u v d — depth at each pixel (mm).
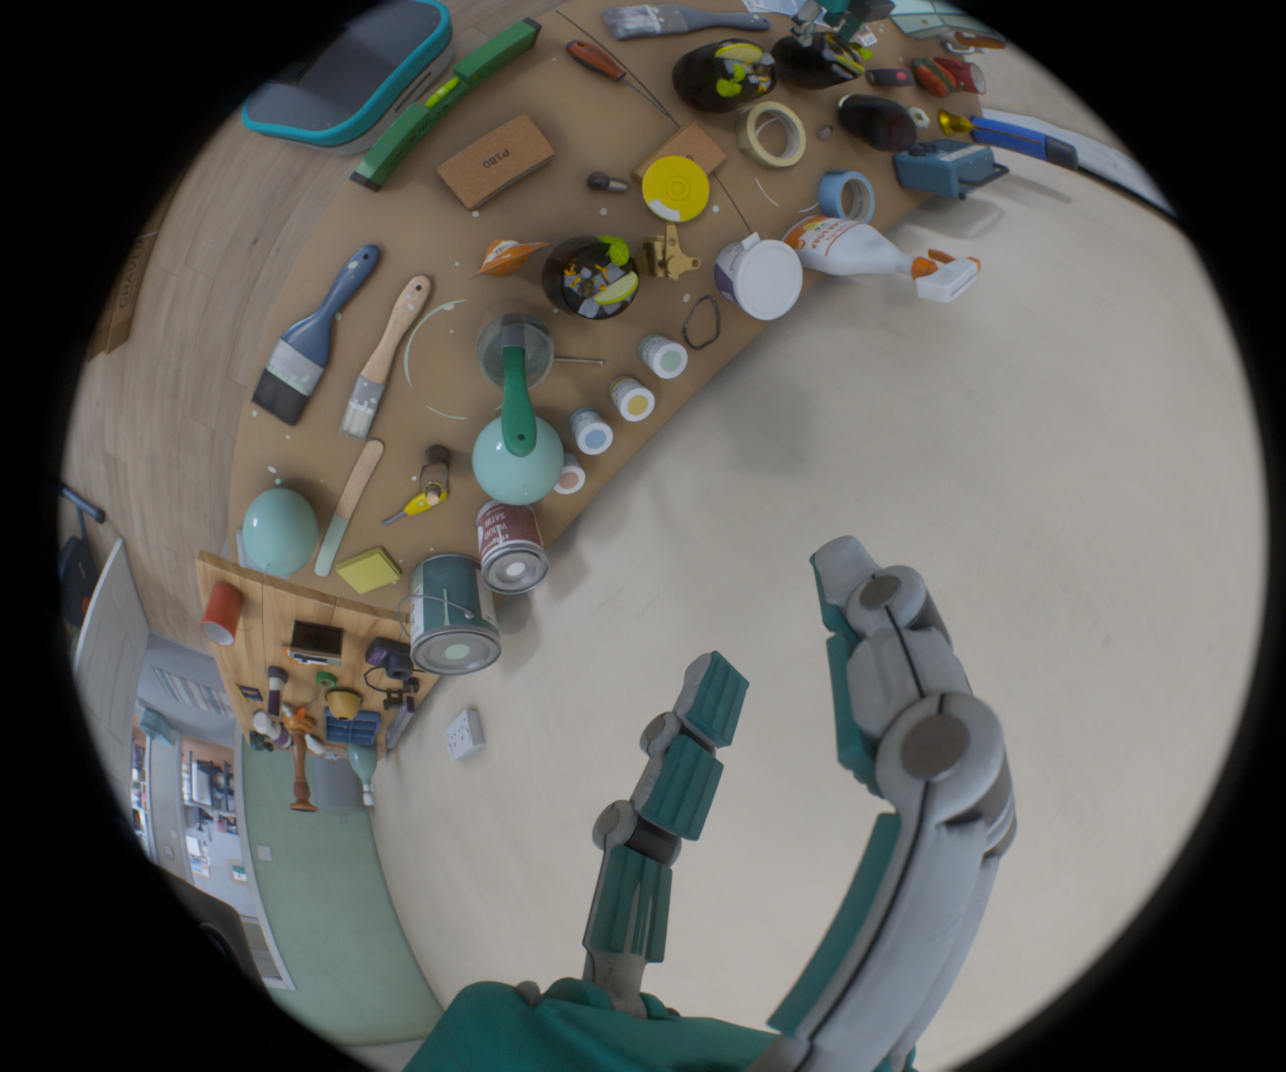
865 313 412
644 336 426
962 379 306
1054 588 200
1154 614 103
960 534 279
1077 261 168
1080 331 189
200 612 725
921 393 338
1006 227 258
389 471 386
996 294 279
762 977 194
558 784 480
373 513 411
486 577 462
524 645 633
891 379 367
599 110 181
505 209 239
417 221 204
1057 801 123
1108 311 145
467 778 639
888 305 390
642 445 562
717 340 473
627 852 58
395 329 266
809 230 337
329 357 248
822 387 426
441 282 267
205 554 260
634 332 416
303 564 305
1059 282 202
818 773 290
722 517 461
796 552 387
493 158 177
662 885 55
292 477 301
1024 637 210
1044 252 213
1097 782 97
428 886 653
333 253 173
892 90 157
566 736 502
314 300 194
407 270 237
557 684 548
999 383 273
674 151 230
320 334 215
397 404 335
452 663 504
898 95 164
